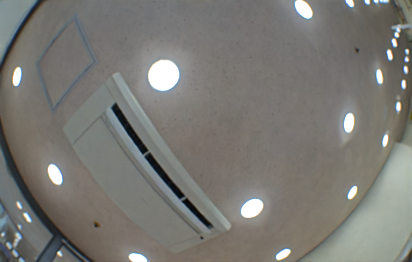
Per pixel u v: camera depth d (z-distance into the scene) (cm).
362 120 86.7
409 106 119.9
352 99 80.9
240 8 62.0
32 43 45.5
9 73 43.1
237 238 91.0
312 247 114.9
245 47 66.9
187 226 79.7
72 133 62.0
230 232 88.7
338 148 87.0
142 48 61.8
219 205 82.6
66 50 54.7
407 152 75.8
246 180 81.1
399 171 78.8
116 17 55.9
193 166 75.9
